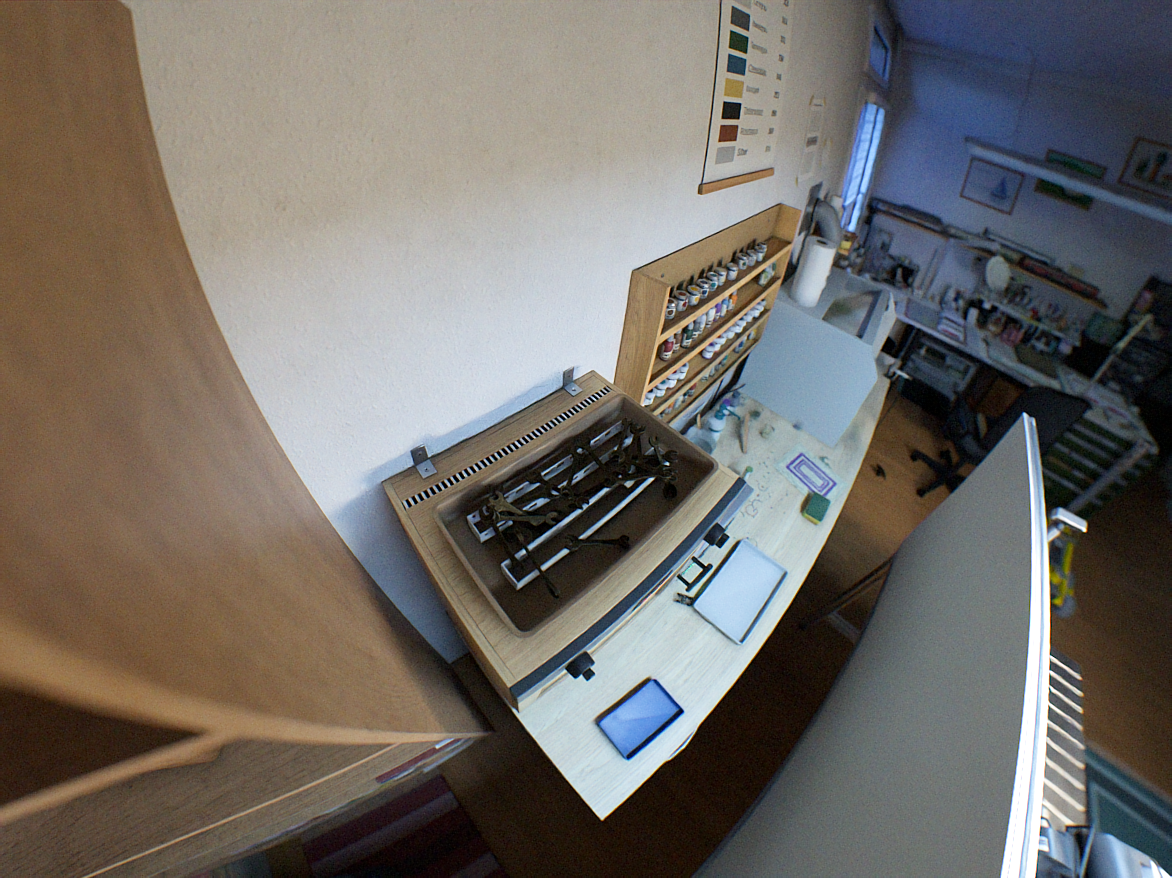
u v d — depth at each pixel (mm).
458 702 616
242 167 288
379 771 317
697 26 548
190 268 265
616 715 566
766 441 1219
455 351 521
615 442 592
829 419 1138
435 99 368
